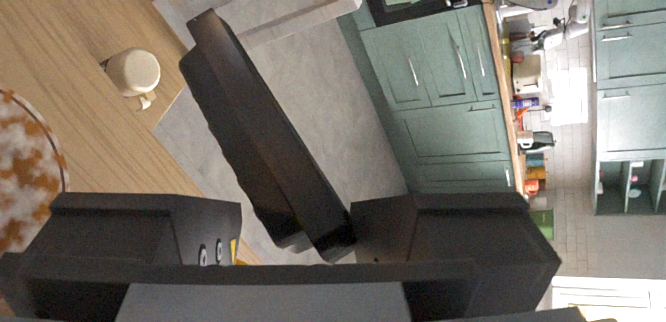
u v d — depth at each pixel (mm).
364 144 2491
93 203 68
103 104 378
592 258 2577
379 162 2672
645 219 2589
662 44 1788
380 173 2676
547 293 2557
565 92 2547
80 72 357
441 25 1977
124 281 51
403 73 2280
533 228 72
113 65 556
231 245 134
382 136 2741
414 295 57
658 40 1784
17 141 295
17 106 292
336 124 2203
